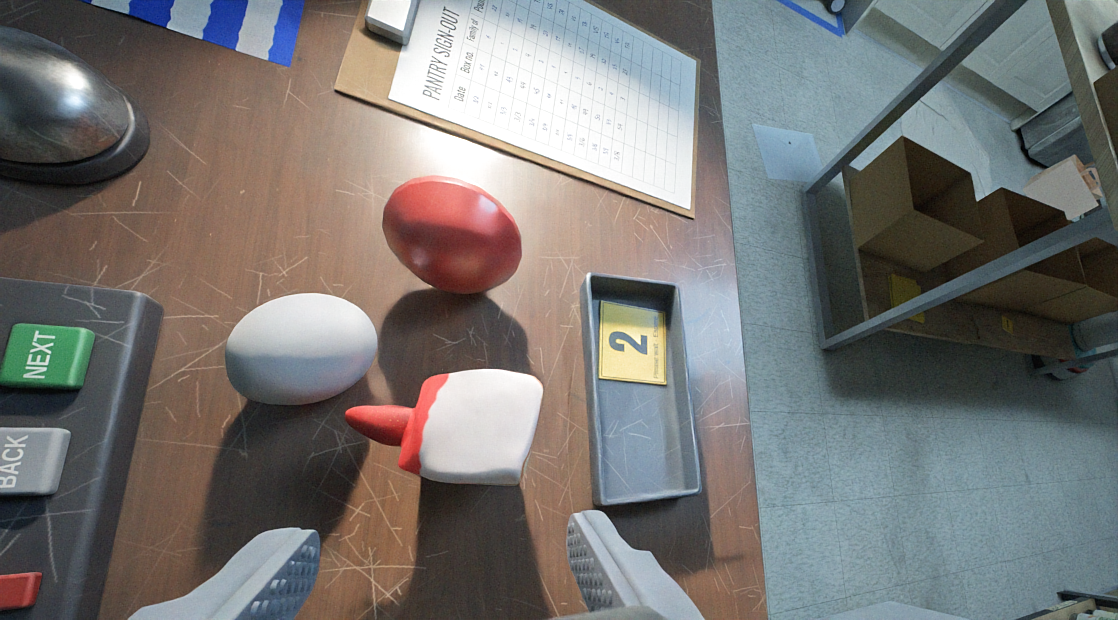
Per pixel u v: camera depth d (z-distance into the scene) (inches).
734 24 68.96
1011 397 81.97
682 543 15.09
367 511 11.36
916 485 64.66
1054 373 88.04
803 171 68.44
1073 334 85.92
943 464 68.57
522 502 13.08
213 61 11.99
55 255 9.83
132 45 11.27
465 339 13.36
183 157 11.24
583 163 16.41
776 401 56.09
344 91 13.22
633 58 18.68
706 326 17.57
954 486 68.61
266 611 3.21
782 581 50.63
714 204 19.21
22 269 9.56
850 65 81.86
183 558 9.71
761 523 51.06
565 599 13.03
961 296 64.67
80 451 8.80
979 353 80.29
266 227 11.71
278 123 12.37
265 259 11.55
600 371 14.85
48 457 8.41
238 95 12.08
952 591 63.18
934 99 92.55
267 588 3.27
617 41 18.48
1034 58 90.46
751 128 65.40
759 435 53.70
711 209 19.06
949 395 73.26
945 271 66.62
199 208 11.16
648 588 3.66
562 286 15.16
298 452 10.99
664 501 15.13
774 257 61.64
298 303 9.81
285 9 13.06
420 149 13.99
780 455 54.49
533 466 13.44
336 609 10.67
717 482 16.24
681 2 21.11
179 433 10.11
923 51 90.12
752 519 16.57
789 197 65.88
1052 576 75.31
